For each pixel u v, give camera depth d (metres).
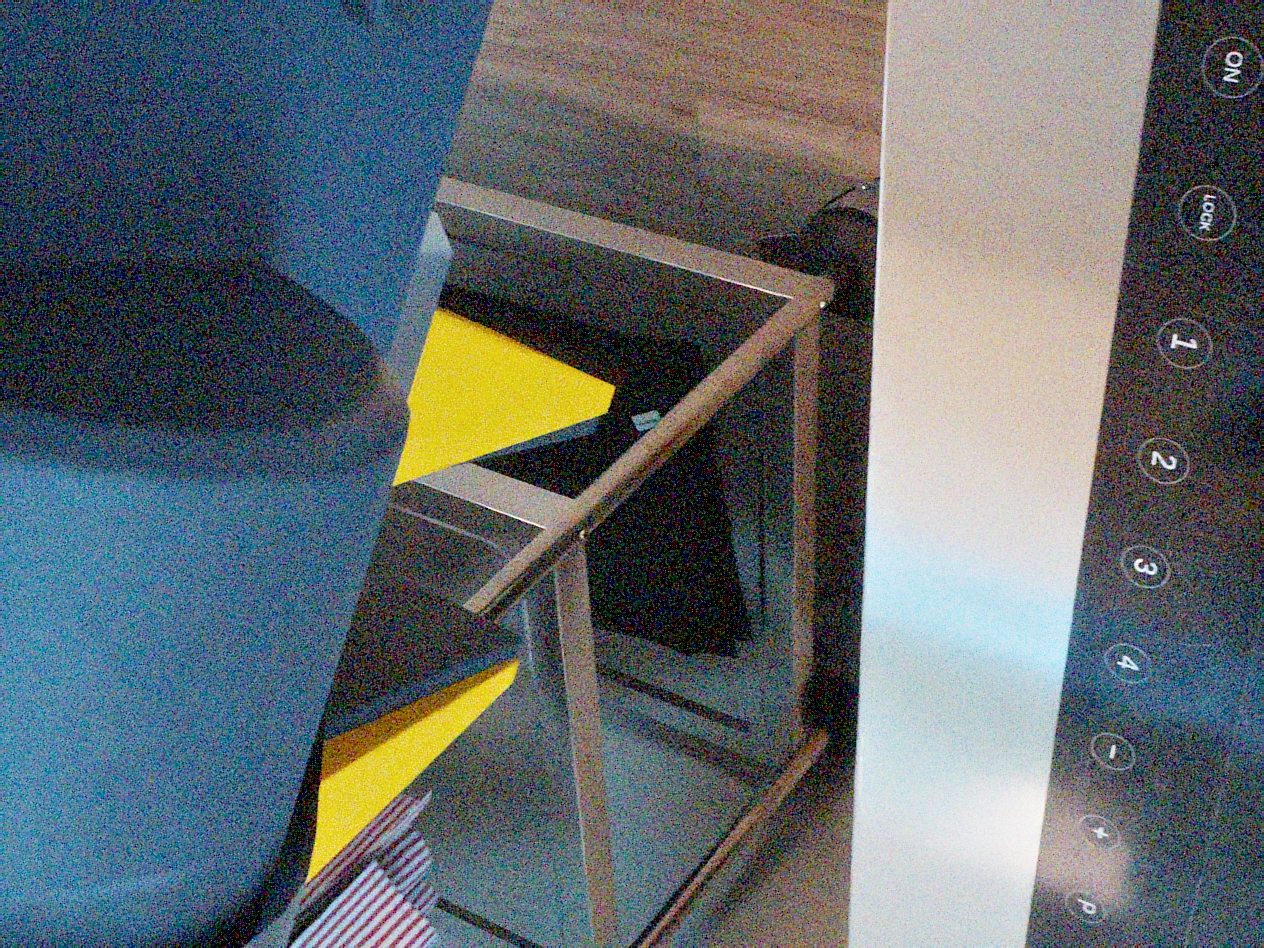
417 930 1.206
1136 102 0.555
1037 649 0.710
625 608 1.784
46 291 0.056
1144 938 0.767
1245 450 0.600
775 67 1.631
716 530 1.672
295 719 0.059
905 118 0.602
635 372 1.585
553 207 1.581
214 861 0.059
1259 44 0.519
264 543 0.052
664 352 1.575
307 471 0.053
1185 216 0.562
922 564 0.717
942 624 0.730
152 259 0.064
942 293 0.635
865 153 1.633
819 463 1.886
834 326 1.769
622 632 1.809
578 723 1.400
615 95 1.748
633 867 1.816
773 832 1.835
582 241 1.541
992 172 0.596
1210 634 0.653
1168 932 0.757
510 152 1.866
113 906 0.056
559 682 1.368
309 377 0.058
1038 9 0.554
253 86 0.064
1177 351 0.592
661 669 1.838
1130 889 0.754
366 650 0.140
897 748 0.789
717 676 1.796
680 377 1.576
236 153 0.065
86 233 0.060
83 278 0.059
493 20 1.776
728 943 1.740
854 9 1.553
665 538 1.694
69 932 0.055
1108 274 0.595
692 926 1.758
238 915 0.063
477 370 0.116
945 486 0.686
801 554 1.636
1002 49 0.569
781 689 1.744
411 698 0.138
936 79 0.587
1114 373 0.610
